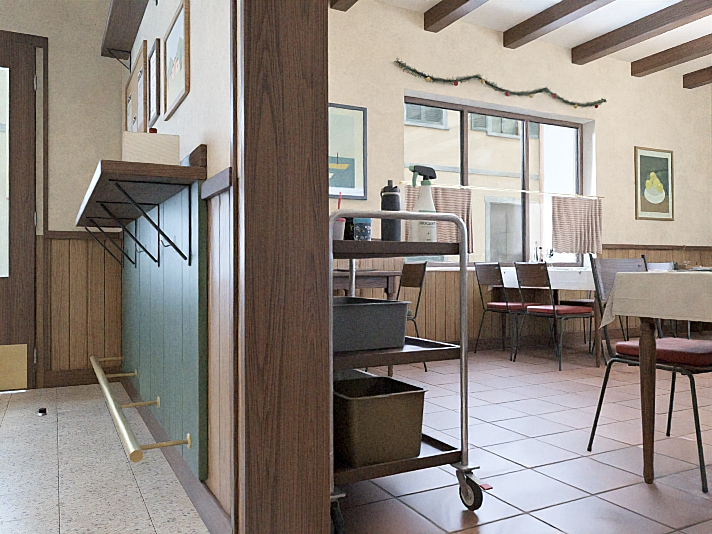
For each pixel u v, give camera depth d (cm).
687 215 694.8
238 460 148.1
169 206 220.1
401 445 185.6
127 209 262.1
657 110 671.1
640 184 654.2
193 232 182.0
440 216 183.6
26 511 185.8
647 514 181.5
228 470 156.5
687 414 305.5
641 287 202.3
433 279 524.3
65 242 387.6
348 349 195.3
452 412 311.7
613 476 214.8
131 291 329.3
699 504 189.0
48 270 382.8
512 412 311.0
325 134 152.5
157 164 171.3
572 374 422.0
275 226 145.9
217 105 167.1
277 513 145.4
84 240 392.9
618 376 413.0
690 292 186.6
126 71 378.8
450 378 408.4
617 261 261.9
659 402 332.6
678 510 184.3
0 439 265.5
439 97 538.7
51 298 383.5
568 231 596.7
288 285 147.3
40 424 291.0
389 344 202.6
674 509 185.1
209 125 175.7
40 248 380.8
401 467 179.1
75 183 390.7
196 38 191.9
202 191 175.1
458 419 297.3
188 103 203.3
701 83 677.2
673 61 605.6
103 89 399.3
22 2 377.4
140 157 178.6
